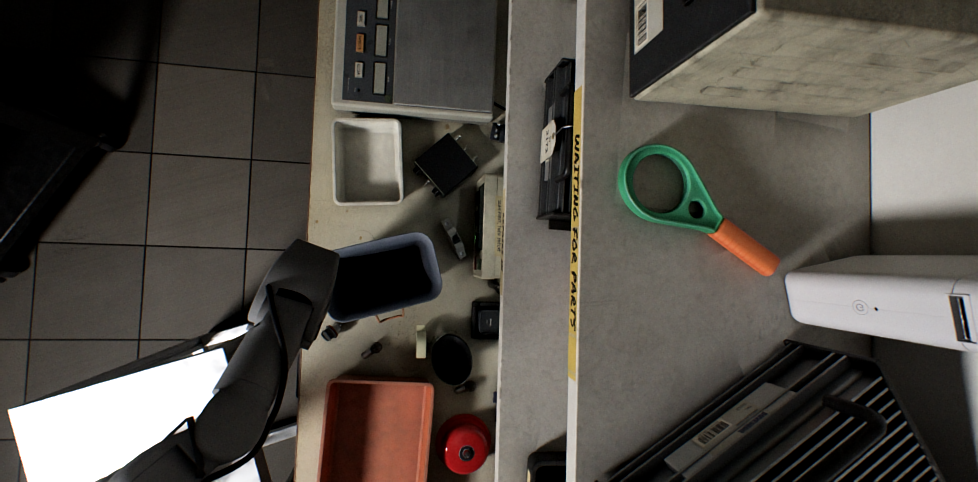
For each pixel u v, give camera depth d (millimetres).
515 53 621
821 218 379
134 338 1566
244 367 495
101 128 1575
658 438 346
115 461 832
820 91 314
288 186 1674
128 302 1568
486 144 989
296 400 1649
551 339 614
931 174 346
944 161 338
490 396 968
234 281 1629
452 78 889
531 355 608
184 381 857
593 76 349
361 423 916
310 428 903
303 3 1709
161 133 1607
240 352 510
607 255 345
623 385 343
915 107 359
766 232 370
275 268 561
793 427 292
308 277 569
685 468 297
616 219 348
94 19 1585
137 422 841
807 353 346
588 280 342
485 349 970
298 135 1687
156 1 1621
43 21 1557
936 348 338
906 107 365
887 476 297
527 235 614
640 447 344
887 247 375
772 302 368
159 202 1597
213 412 453
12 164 1356
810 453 291
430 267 837
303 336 565
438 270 820
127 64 1597
